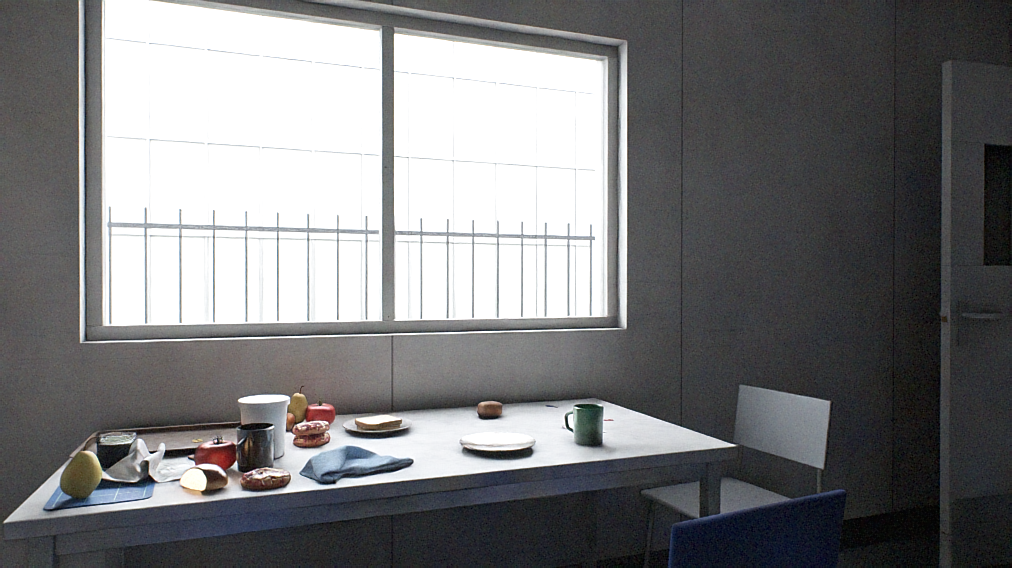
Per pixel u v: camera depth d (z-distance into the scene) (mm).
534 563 2424
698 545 1056
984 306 2737
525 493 1573
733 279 2729
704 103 2673
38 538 1223
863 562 2812
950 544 2697
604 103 2619
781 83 2810
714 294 2696
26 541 1873
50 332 1890
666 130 2610
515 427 1960
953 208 2689
